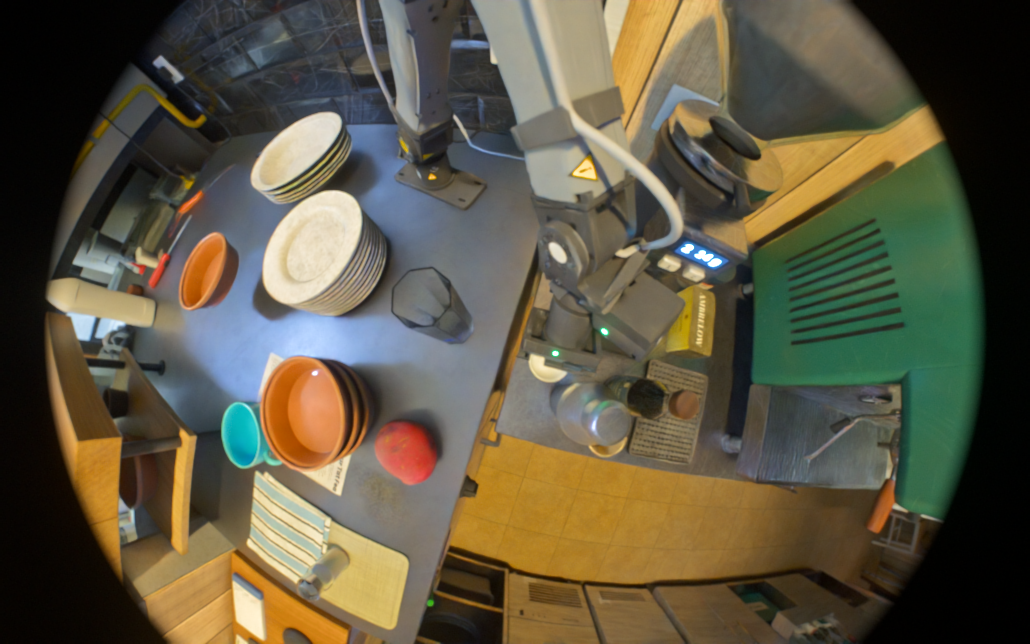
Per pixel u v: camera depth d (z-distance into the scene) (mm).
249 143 455
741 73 96
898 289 128
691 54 186
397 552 260
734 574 997
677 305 172
